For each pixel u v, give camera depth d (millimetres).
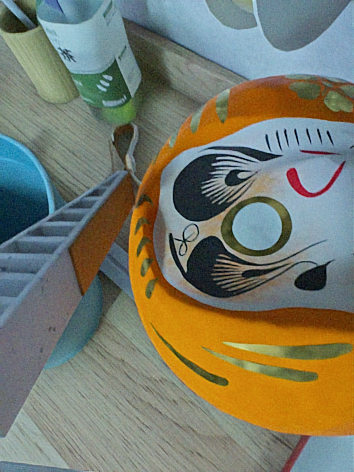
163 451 338
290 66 355
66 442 355
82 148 487
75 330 315
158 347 145
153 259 143
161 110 488
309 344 108
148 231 150
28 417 370
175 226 148
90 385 371
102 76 422
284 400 118
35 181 329
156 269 141
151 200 154
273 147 143
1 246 111
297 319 111
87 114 508
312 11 138
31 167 305
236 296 124
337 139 140
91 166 473
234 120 146
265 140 144
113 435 351
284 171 135
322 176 129
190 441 338
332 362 109
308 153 140
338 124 139
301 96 146
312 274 122
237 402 128
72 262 111
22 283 97
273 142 143
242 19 147
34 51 451
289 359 110
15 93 547
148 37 456
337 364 109
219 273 131
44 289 97
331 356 108
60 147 494
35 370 93
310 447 319
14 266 107
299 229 129
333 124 139
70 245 110
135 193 447
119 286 397
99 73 418
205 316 120
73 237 112
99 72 416
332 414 119
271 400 119
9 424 84
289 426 130
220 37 390
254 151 146
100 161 474
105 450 347
